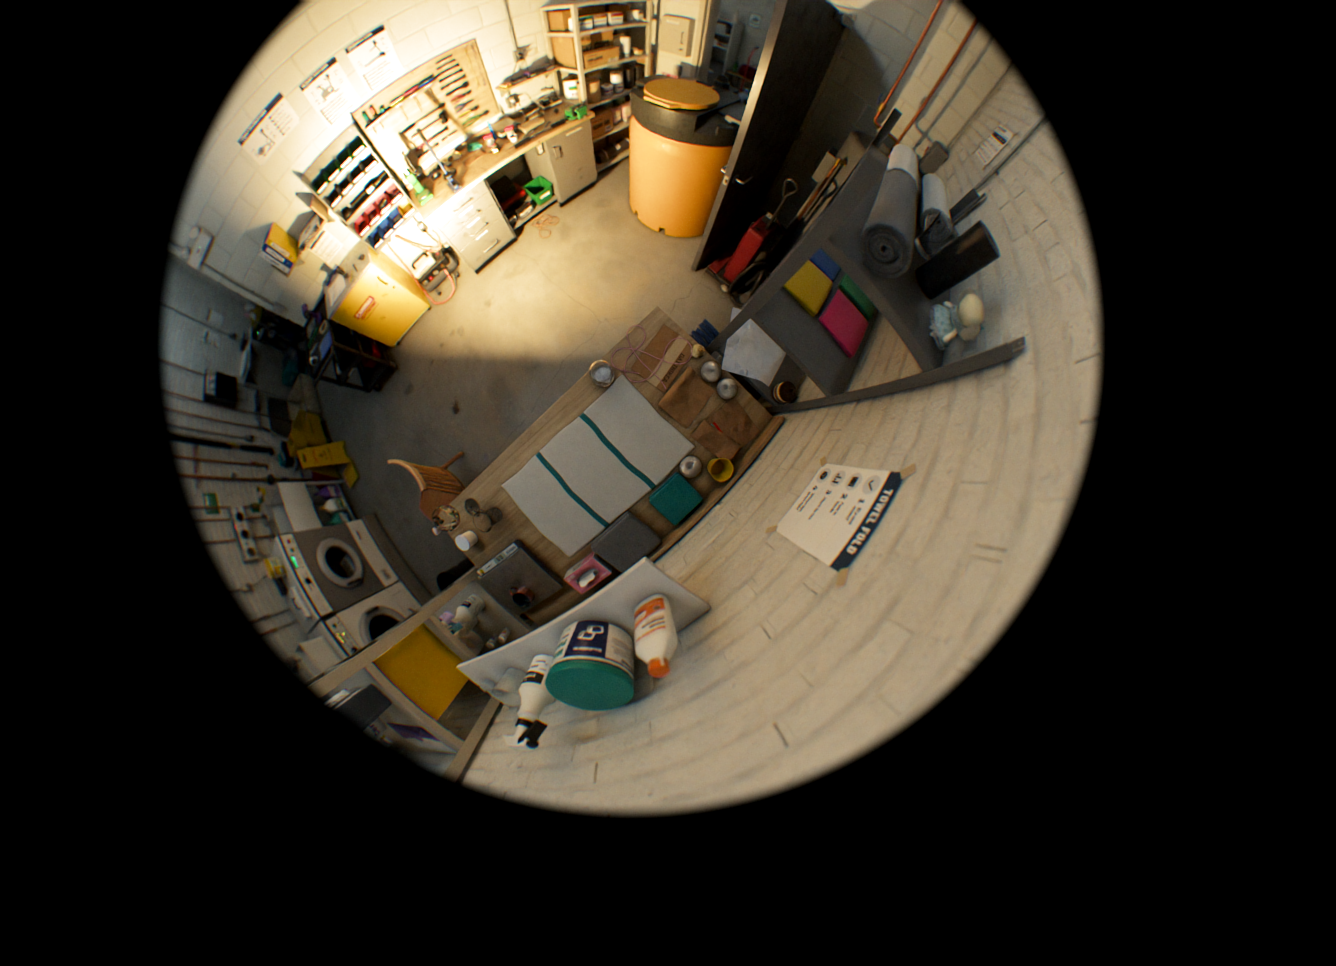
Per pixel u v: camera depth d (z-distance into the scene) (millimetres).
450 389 1954
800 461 668
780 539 466
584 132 1849
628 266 2270
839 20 408
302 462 1109
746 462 915
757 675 174
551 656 351
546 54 1368
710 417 1040
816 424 742
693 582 556
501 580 768
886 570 183
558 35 1130
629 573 444
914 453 300
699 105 1196
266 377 1314
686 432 1028
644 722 156
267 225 557
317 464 1267
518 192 2212
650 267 2268
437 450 1799
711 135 1328
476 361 2026
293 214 730
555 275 2248
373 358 1643
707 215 2105
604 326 2112
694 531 825
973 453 163
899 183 343
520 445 1008
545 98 1701
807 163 1620
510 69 1309
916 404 371
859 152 903
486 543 869
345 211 1126
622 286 2214
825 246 417
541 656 344
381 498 1612
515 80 1355
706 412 1050
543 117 1703
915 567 143
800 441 755
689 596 422
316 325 1243
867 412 537
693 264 2191
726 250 2234
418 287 2099
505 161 1542
